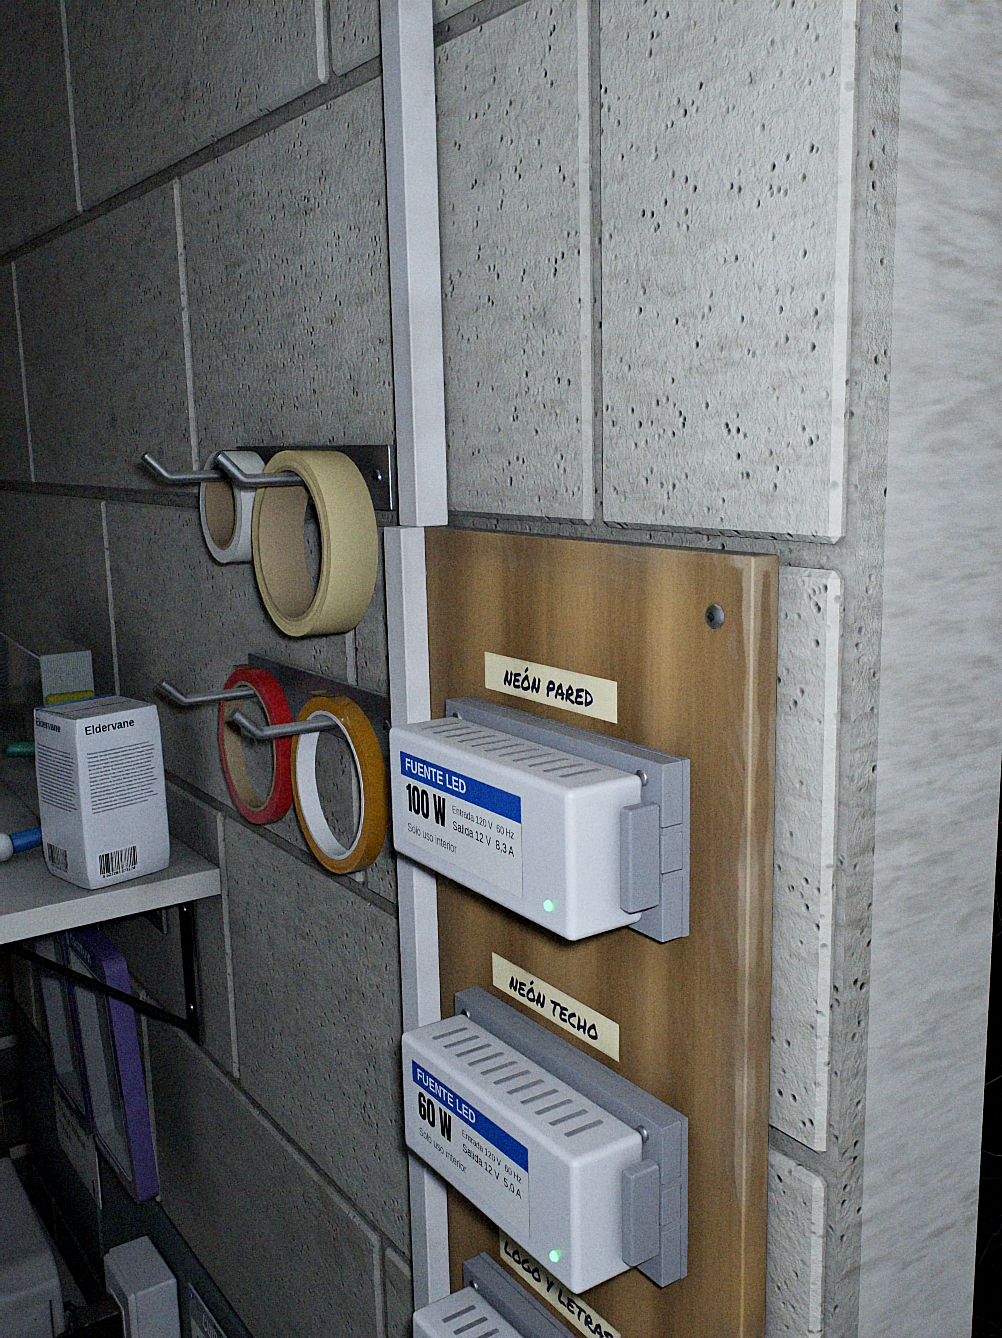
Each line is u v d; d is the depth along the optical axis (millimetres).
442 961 578
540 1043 501
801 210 369
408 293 524
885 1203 428
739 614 392
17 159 1036
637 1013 461
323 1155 757
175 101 746
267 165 656
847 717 384
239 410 725
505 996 536
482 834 449
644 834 413
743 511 403
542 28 458
